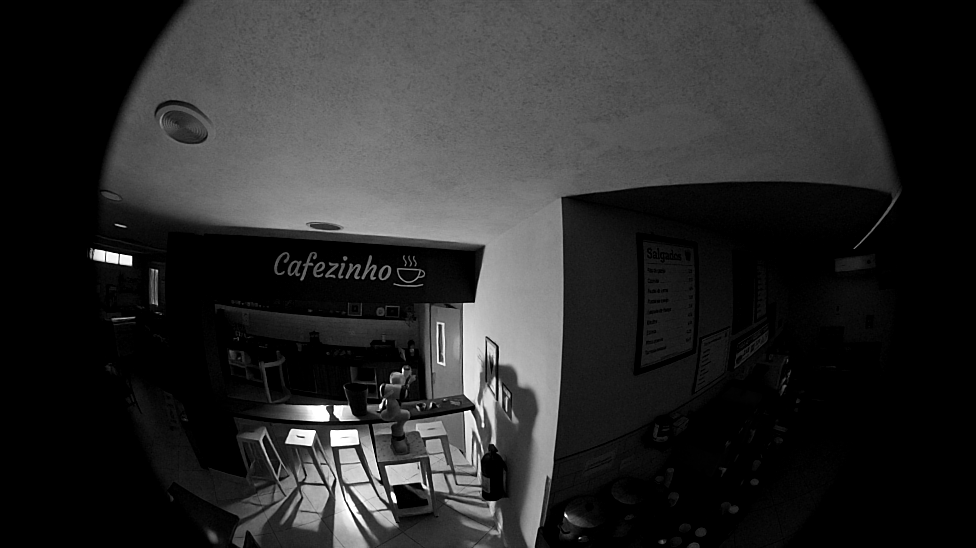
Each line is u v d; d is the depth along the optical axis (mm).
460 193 920
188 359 922
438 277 2406
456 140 551
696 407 1150
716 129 373
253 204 802
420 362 4775
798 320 1997
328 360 3725
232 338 3167
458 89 374
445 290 2432
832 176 263
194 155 299
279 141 423
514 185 841
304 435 1607
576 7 195
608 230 998
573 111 428
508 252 1554
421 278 2318
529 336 1190
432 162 661
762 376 1237
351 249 1996
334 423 1701
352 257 1997
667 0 140
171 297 876
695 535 472
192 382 894
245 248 1450
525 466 1100
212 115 222
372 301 2063
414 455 1627
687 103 329
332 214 1114
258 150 427
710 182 639
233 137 330
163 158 202
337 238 1792
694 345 1128
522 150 601
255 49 153
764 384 1304
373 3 171
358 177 717
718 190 686
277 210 944
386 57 276
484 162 671
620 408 958
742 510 429
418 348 4850
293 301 4072
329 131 444
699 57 213
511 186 851
